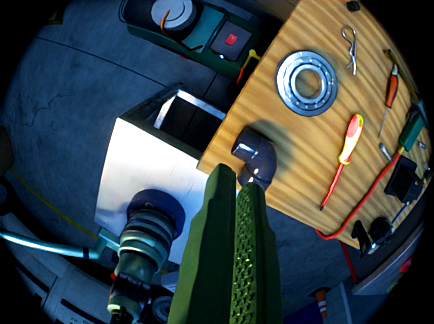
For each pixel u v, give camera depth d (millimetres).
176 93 954
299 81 296
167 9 381
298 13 235
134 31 665
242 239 95
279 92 290
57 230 1959
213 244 70
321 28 241
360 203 395
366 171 362
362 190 387
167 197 557
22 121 1230
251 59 663
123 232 461
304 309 2437
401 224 452
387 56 229
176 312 52
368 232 457
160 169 533
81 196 1570
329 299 2057
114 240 464
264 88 309
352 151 344
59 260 1612
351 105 300
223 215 85
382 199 395
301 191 399
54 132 1270
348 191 391
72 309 1255
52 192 1613
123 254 420
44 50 918
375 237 405
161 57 998
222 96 1091
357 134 298
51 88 1085
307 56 255
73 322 1140
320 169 371
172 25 413
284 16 622
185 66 1020
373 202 402
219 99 1100
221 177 107
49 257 1539
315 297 2267
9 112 1181
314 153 356
